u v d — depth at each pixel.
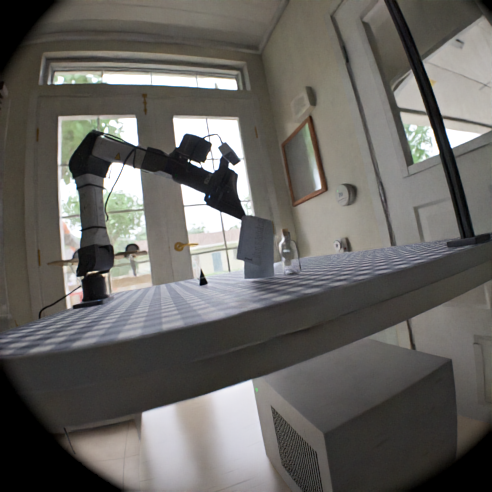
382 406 0.458
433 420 0.500
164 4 1.621
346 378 0.581
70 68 1.716
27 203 1.372
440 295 0.379
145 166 0.628
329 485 0.397
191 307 0.341
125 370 0.207
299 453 0.498
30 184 1.394
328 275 0.432
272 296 0.317
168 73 2.033
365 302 0.311
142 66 1.913
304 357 0.280
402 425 0.468
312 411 0.477
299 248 1.999
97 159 0.715
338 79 1.407
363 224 1.368
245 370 0.254
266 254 0.593
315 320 0.282
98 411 0.199
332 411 0.464
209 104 1.951
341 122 1.432
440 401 0.516
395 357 0.632
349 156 1.407
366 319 0.319
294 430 0.510
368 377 0.564
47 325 0.345
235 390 1.189
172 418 1.000
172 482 0.629
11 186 1.360
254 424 0.896
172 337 0.227
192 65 2.044
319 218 1.720
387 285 0.329
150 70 1.958
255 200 1.948
